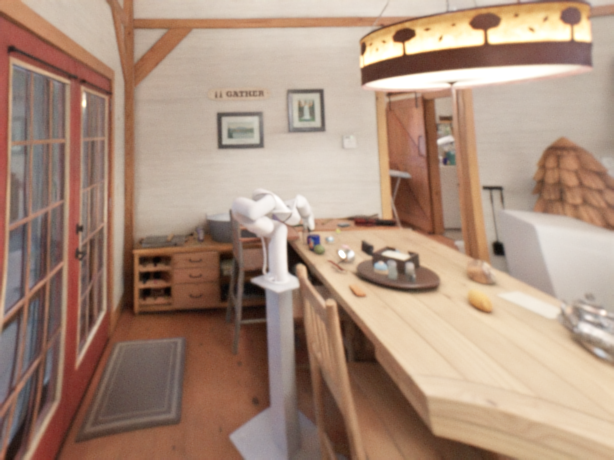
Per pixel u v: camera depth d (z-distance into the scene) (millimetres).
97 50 2839
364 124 4044
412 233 3095
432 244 2803
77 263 2309
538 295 2094
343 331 3100
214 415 2257
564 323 1738
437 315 1773
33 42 1737
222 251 3467
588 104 4188
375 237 2993
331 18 4063
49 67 1916
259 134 3948
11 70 1512
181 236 3629
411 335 1602
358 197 3982
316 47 4076
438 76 1893
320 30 4093
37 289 1765
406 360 1445
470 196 4054
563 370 1563
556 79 4195
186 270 3417
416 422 1641
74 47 2249
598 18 4258
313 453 2046
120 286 3546
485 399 1334
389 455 1503
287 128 3992
